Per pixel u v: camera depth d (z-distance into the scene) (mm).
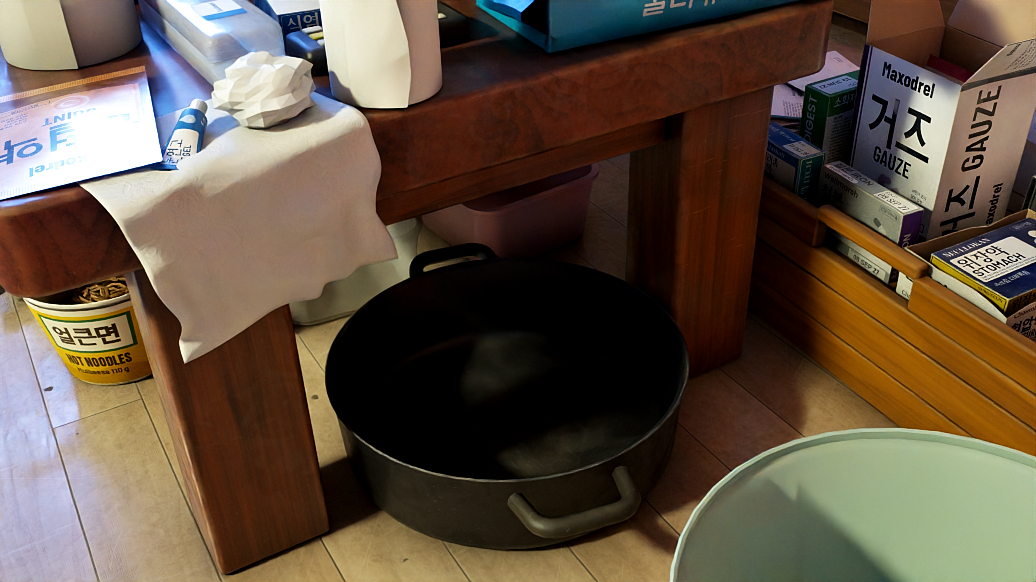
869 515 490
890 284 830
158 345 603
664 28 675
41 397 893
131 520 767
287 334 644
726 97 711
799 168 875
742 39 691
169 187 517
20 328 982
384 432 833
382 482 723
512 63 638
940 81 787
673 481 783
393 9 550
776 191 884
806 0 720
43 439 847
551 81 627
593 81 644
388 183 602
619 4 645
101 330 854
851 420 834
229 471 673
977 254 772
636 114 675
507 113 622
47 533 759
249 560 720
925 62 889
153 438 843
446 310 907
